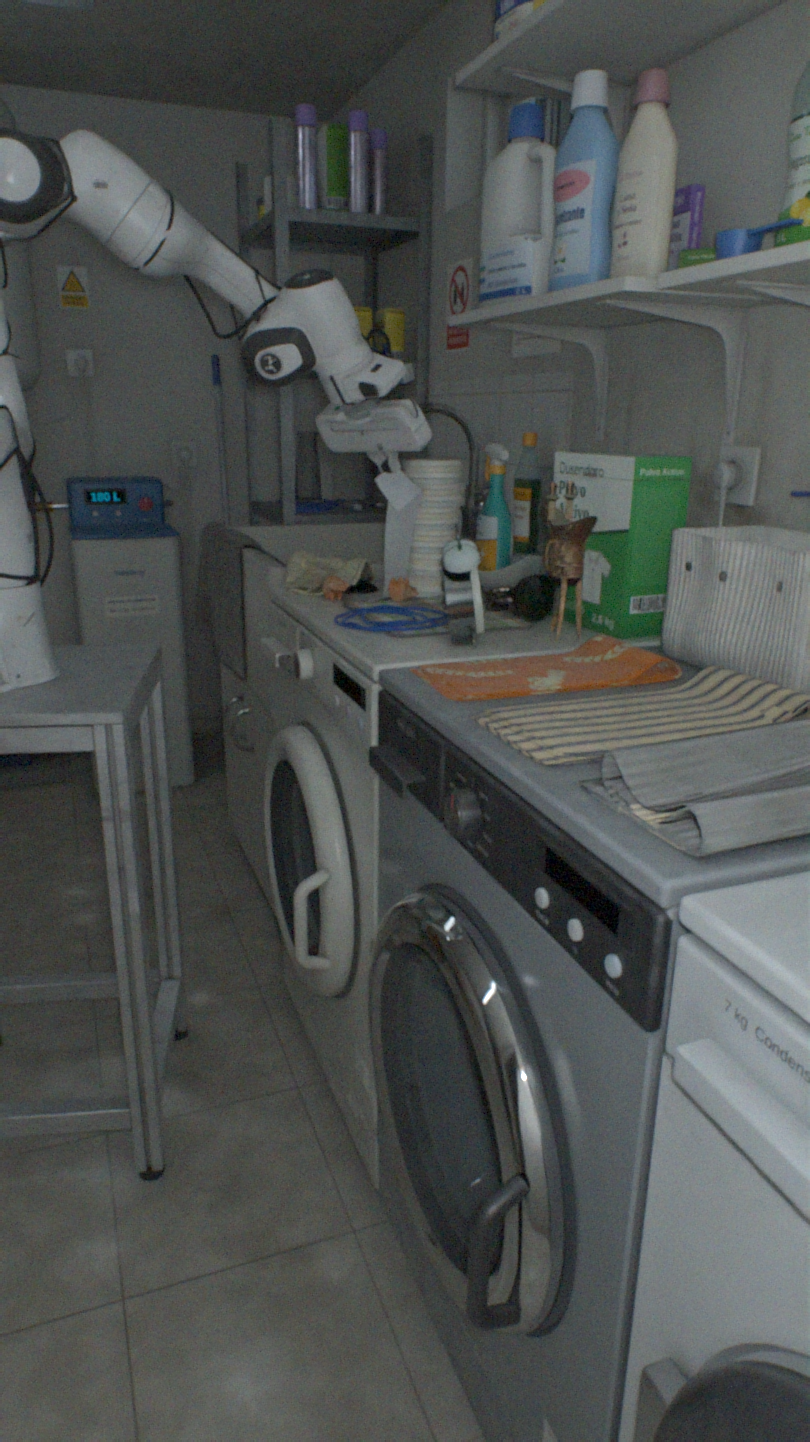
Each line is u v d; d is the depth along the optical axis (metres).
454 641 1.305
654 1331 0.706
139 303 2.983
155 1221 1.395
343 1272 1.315
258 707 2.022
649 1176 0.691
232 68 2.556
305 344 1.337
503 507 1.716
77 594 2.748
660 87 1.188
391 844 1.185
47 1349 1.203
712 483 1.457
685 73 1.421
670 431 1.541
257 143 2.966
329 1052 1.634
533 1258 0.817
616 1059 0.718
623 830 0.713
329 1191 1.452
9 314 2.524
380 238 2.596
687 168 1.438
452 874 0.999
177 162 2.904
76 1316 1.247
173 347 3.056
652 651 1.261
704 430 1.462
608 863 0.698
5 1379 1.165
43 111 2.746
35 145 1.132
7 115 2.448
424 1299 1.254
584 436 1.784
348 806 1.355
